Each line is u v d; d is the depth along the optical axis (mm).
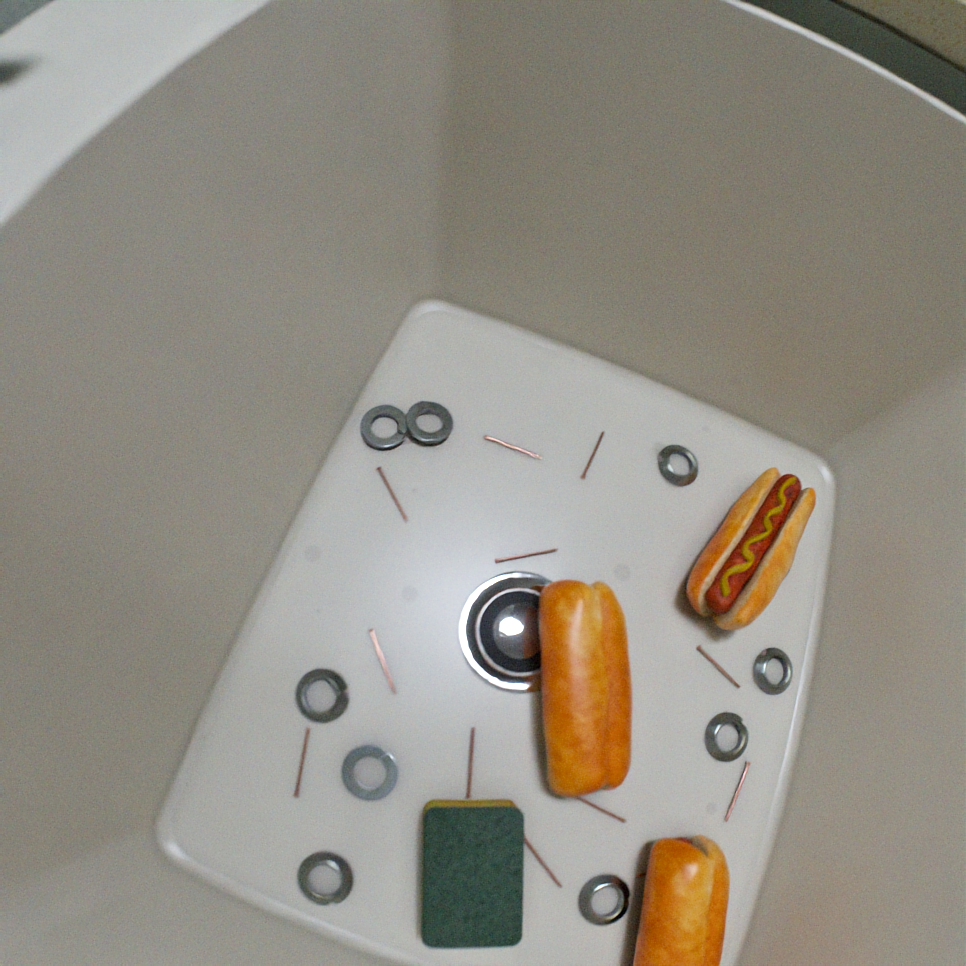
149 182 159
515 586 406
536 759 362
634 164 315
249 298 248
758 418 470
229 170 195
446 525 419
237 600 352
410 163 354
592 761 318
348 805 338
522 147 333
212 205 196
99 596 210
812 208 289
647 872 316
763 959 290
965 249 260
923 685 285
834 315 347
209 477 272
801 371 403
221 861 312
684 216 334
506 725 369
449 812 316
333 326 351
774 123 256
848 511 435
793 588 428
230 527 312
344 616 386
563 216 371
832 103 232
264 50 179
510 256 421
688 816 354
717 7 216
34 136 126
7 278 123
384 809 339
